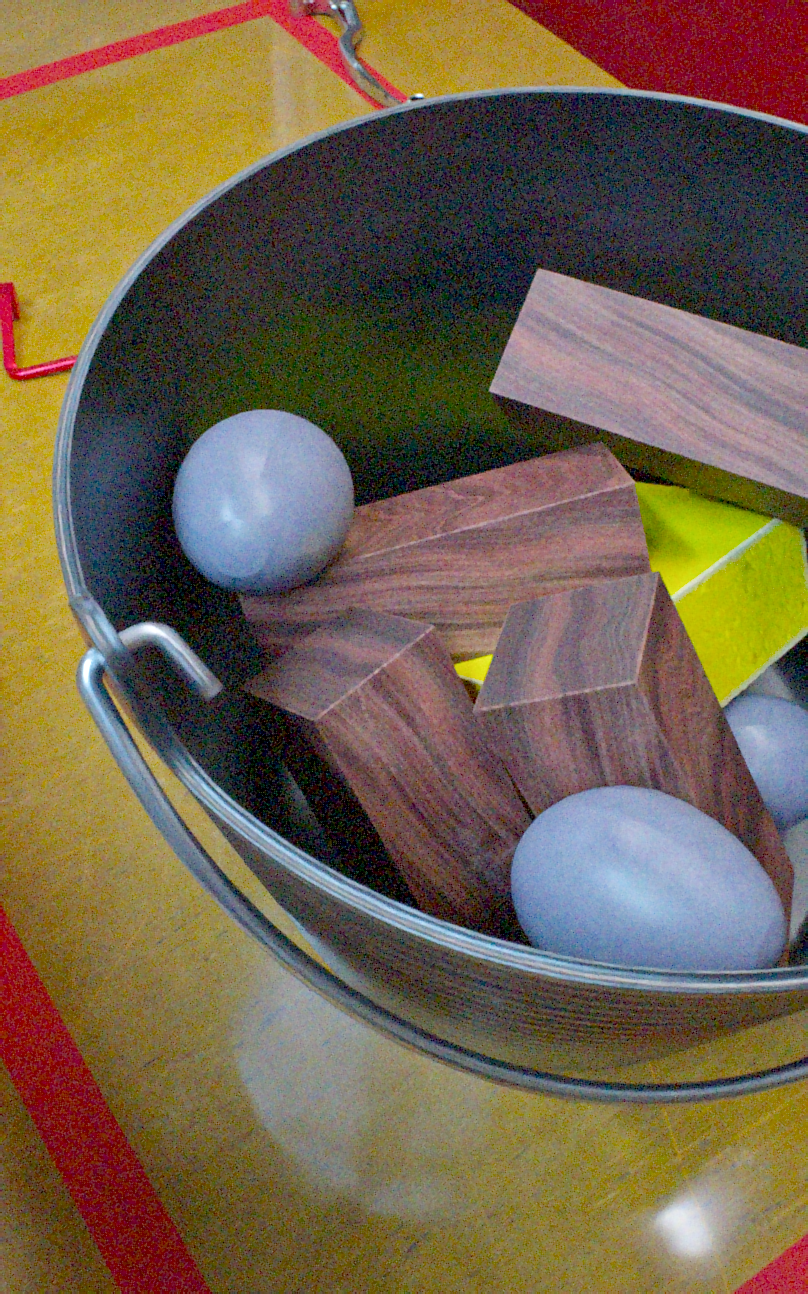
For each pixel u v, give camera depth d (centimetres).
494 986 28.1
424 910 38.8
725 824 35.9
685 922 29.6
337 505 37.8
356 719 36.1
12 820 50.5
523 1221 41.7
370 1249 41.2
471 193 44.2
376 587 41.1
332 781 37.6
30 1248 41.1
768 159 42.5
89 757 52.3
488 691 34.6
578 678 32.9
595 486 40.4
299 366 45.0
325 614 41.4
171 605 40.0
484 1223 41.7
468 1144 43.3
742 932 29.5
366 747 36.5
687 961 29.6
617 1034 32.1
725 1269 40.8
